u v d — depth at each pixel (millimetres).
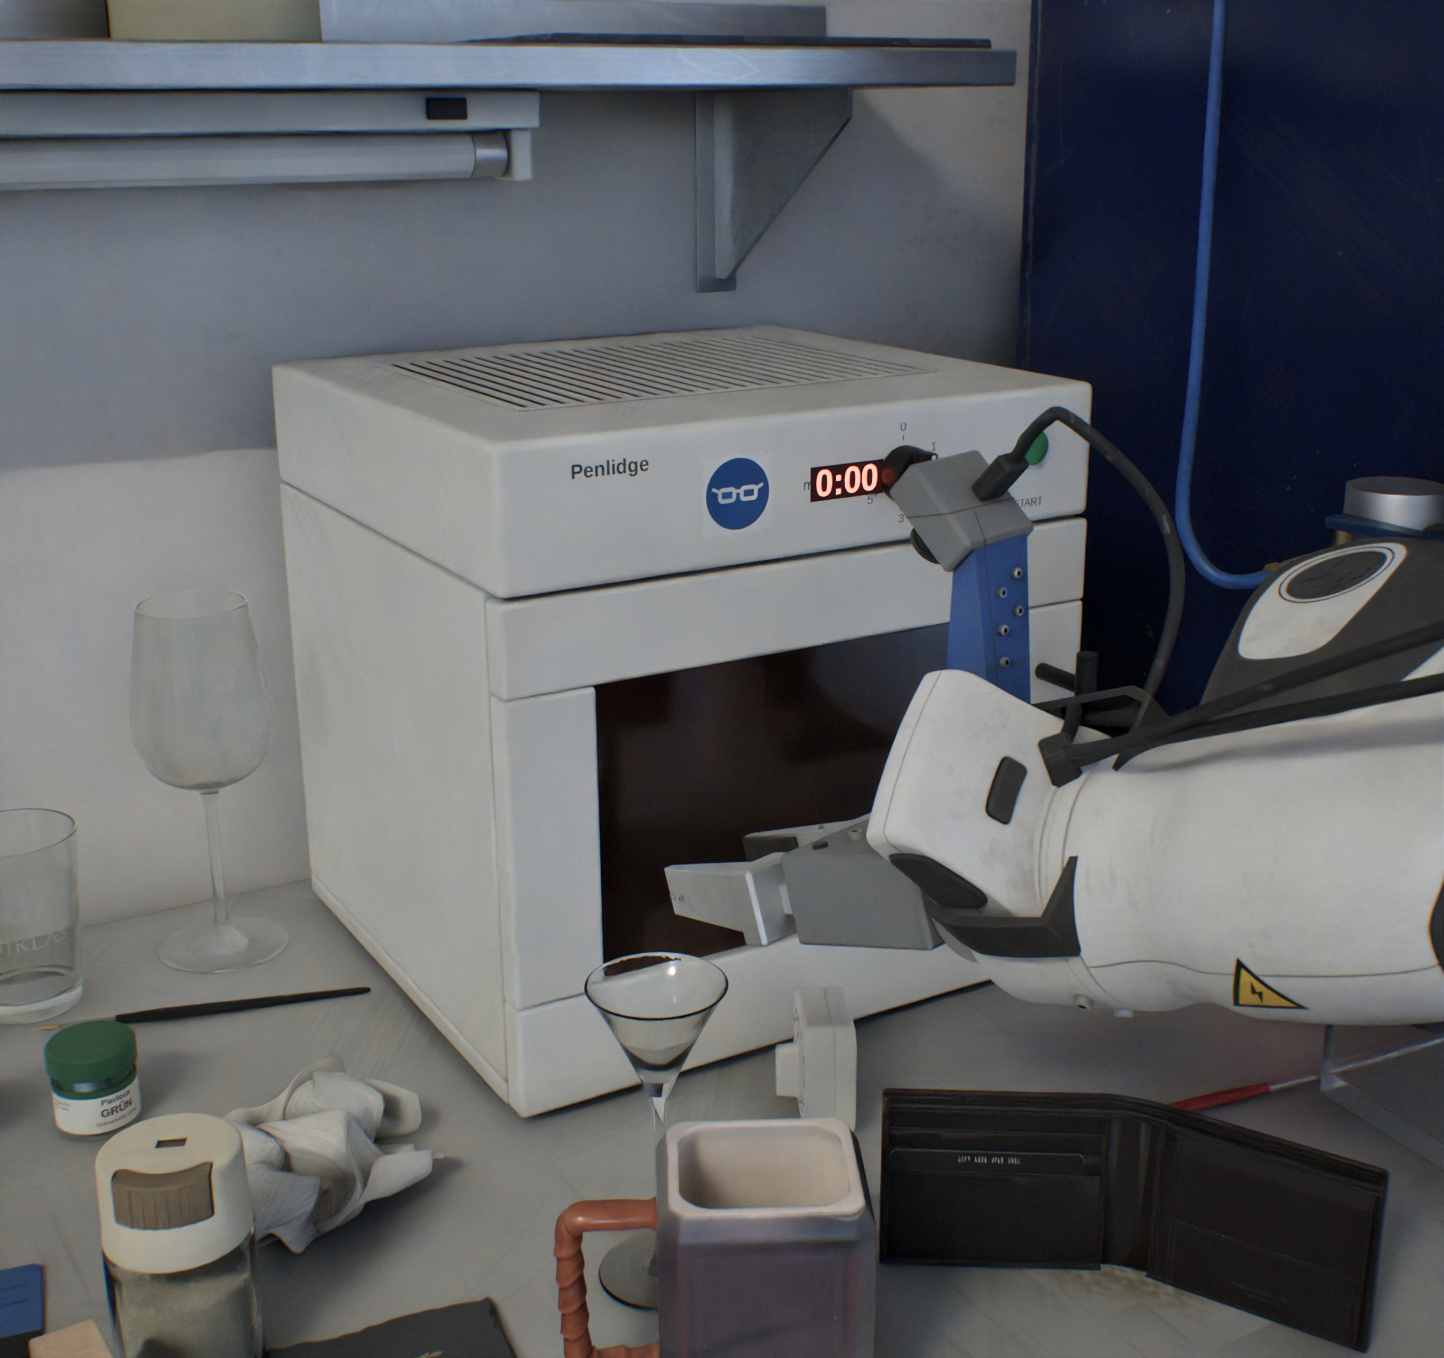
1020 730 583
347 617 1051
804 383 996
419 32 1142
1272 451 1160
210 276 1121
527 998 913
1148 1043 1019
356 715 1065
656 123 1246
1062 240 1300
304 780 1184
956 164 1379
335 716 1102
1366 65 1052
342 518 1032
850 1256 670
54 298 1079
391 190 1164
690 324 1299
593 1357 719
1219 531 1211
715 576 906
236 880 1231
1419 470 1064
